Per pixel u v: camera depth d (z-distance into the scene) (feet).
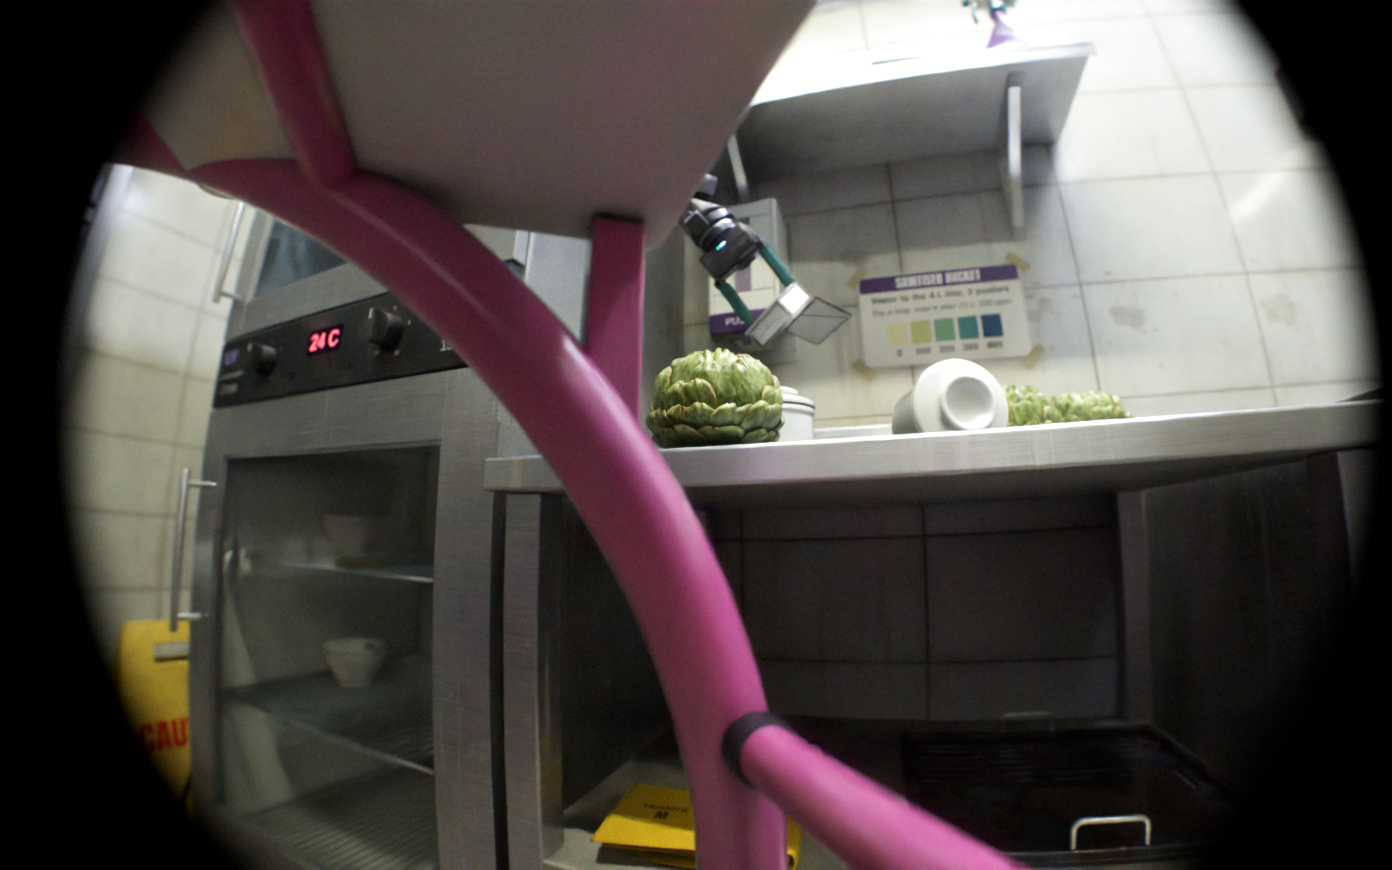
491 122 0.652
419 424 1.801
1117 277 2.623
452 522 1.673
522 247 1.854
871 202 3.154
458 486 1.691
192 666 2.075
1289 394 2.217
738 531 3.028
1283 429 0.911
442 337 0.781
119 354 3.508
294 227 0.727
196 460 4.132
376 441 1.860
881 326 2.986
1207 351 2.402
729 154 3.001
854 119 2.802
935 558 2.676
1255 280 2.363
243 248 4.622
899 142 2.973
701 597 0.785
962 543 2.648
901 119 2.780
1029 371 2.696
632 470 0.783
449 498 1.695
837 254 3.158
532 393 0.761
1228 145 2.509
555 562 1.562
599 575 2.197
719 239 2.450
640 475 0.787
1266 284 2.339
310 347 2.115
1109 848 1.124
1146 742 1.769
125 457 3.526
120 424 3.502
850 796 0.516
